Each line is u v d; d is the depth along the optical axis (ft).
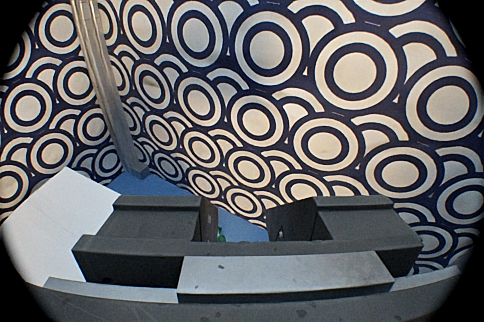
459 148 0.819
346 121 1.012
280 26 0.898
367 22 0.743
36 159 1.388
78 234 1.030
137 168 2.148
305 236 0.234
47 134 1.409
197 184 1.973
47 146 1.437
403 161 0.985
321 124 1.081
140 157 2.181
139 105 1.680
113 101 1.725
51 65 1.263
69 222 1.071
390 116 0.901
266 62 1.024
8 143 1.165
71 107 1.508
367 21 0.741
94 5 1.243
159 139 1.828
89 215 1.117
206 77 1.234
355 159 1.105
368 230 0.180
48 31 1.148
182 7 1.040
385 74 0.818
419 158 0.938
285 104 1.108
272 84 1.077
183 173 1.972
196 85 1.302
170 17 1.103
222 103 1.292
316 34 0.853
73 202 1.164
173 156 1.882
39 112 1.304
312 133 1.134
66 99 1.451
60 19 1.183
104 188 1.259
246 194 1.718
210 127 1.459
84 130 1.679
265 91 1.117
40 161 1.421
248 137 1.355
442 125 0.811
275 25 0.905
